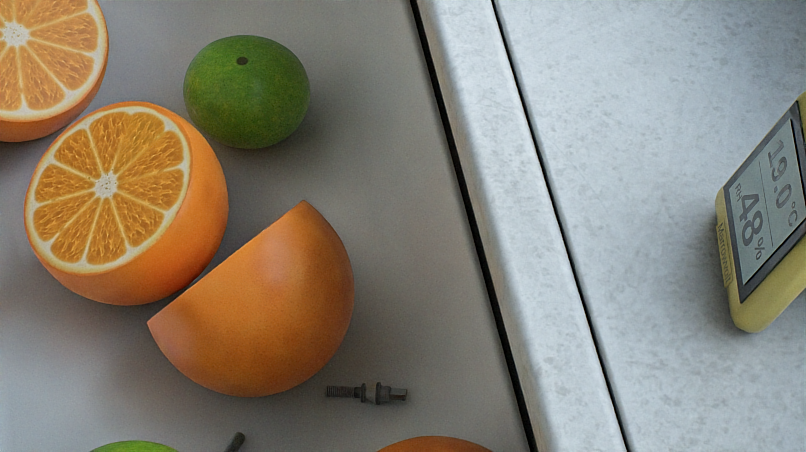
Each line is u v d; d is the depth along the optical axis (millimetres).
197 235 934
